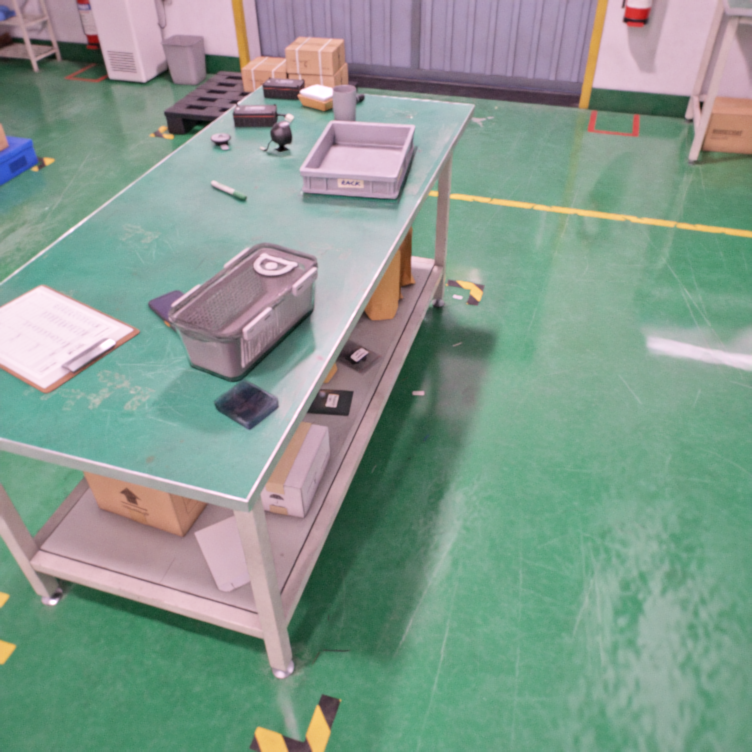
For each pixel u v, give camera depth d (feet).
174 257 5.253
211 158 6.661
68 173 12.454
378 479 6.864
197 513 5.692
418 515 6.520
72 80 16.478
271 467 3.682
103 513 5.771
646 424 7.418
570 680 5.302
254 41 16.496
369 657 5.459
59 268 5.147
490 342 8.541
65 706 5.189
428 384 7.951
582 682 5.290
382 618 5.714
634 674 5.333
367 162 6.491
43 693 5.266
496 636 5.583
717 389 7.836
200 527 5.652
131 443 3.757
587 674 5.337
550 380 7.983
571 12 14.453
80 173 12.449
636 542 6.263
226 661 5.445
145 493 5.345
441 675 5.342
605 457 7.060
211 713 5.139
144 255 5.280
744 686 5.254
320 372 4.197
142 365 4.267
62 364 4.217
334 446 6.334
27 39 16.552
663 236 10.505
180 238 5.475
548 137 13.514
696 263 9.903
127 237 5.496
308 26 16.242
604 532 6.350
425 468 6.969
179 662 5.442
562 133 13.663
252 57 16.548
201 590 5.206
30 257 10.214
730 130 12.608
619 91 14.246
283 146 6.771
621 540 6.281
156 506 5.412
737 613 5.717
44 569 5.427
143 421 3.888
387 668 5.389
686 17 13.109
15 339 4.460
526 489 6.748
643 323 8.811
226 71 16.577
